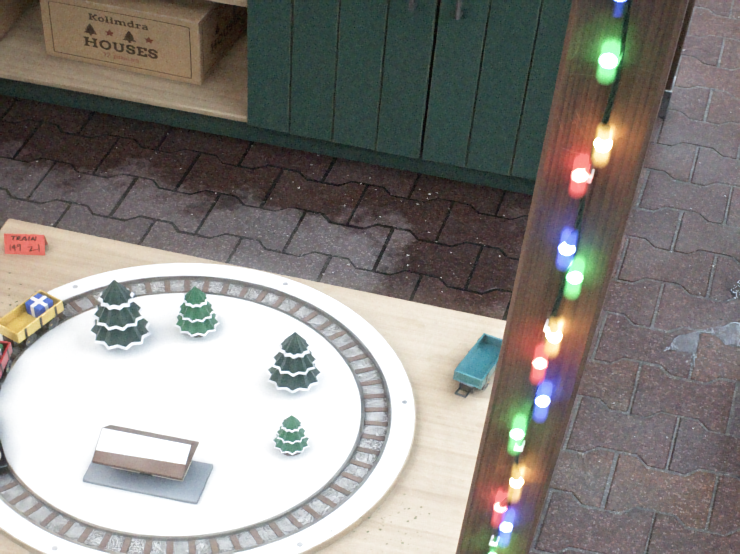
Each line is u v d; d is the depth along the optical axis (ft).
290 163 11.806
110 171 11.628
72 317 7.129
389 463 6.584
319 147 11.839
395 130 11.223
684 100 12.695
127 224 11.197
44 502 6.322
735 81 12.949
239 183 11.598
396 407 6.824
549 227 3.728
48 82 11.839
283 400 6.820
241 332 7.117
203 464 6.492
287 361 6.670
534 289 3.924
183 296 6.924
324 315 7.245
